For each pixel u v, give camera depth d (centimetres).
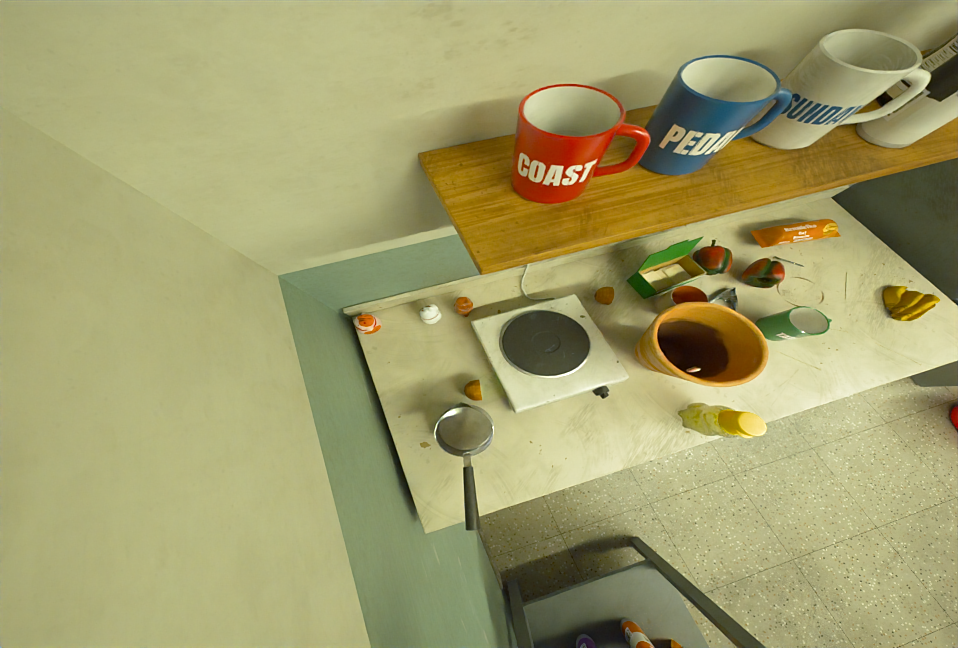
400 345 75.9
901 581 126.9
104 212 26.8
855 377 72.2
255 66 24.3
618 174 34.8
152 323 26.5
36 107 23.1
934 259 82.9
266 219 40.3
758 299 80.0
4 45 19.7
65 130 24.9
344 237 48.5
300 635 27.0
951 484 140.1
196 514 23.1
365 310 76.8
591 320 72.1
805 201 89.8
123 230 27.8
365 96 28.8
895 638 120.1
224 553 23.8
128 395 22.2
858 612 123.2
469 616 71.7
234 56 23.4
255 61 24.0
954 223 77.5
